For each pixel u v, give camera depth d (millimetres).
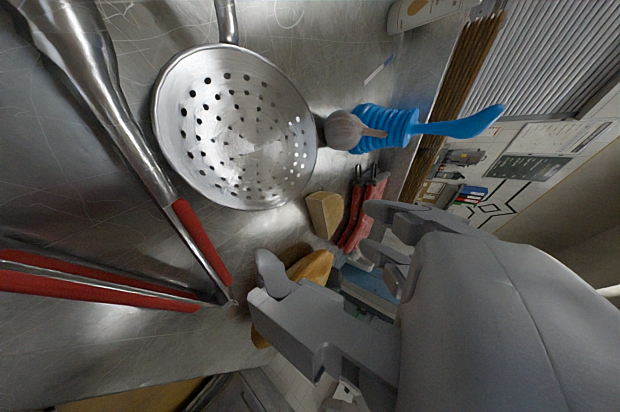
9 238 66
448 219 84
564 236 2488
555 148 1941
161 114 79
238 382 1596
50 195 73
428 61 268
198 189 100
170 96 80
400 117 220
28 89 60
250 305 65
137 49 75
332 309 59
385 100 318
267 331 63
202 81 90
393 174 441
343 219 413
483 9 1265
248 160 136
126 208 94
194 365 194
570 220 2324
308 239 300
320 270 304
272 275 79
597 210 2111
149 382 154
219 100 103
